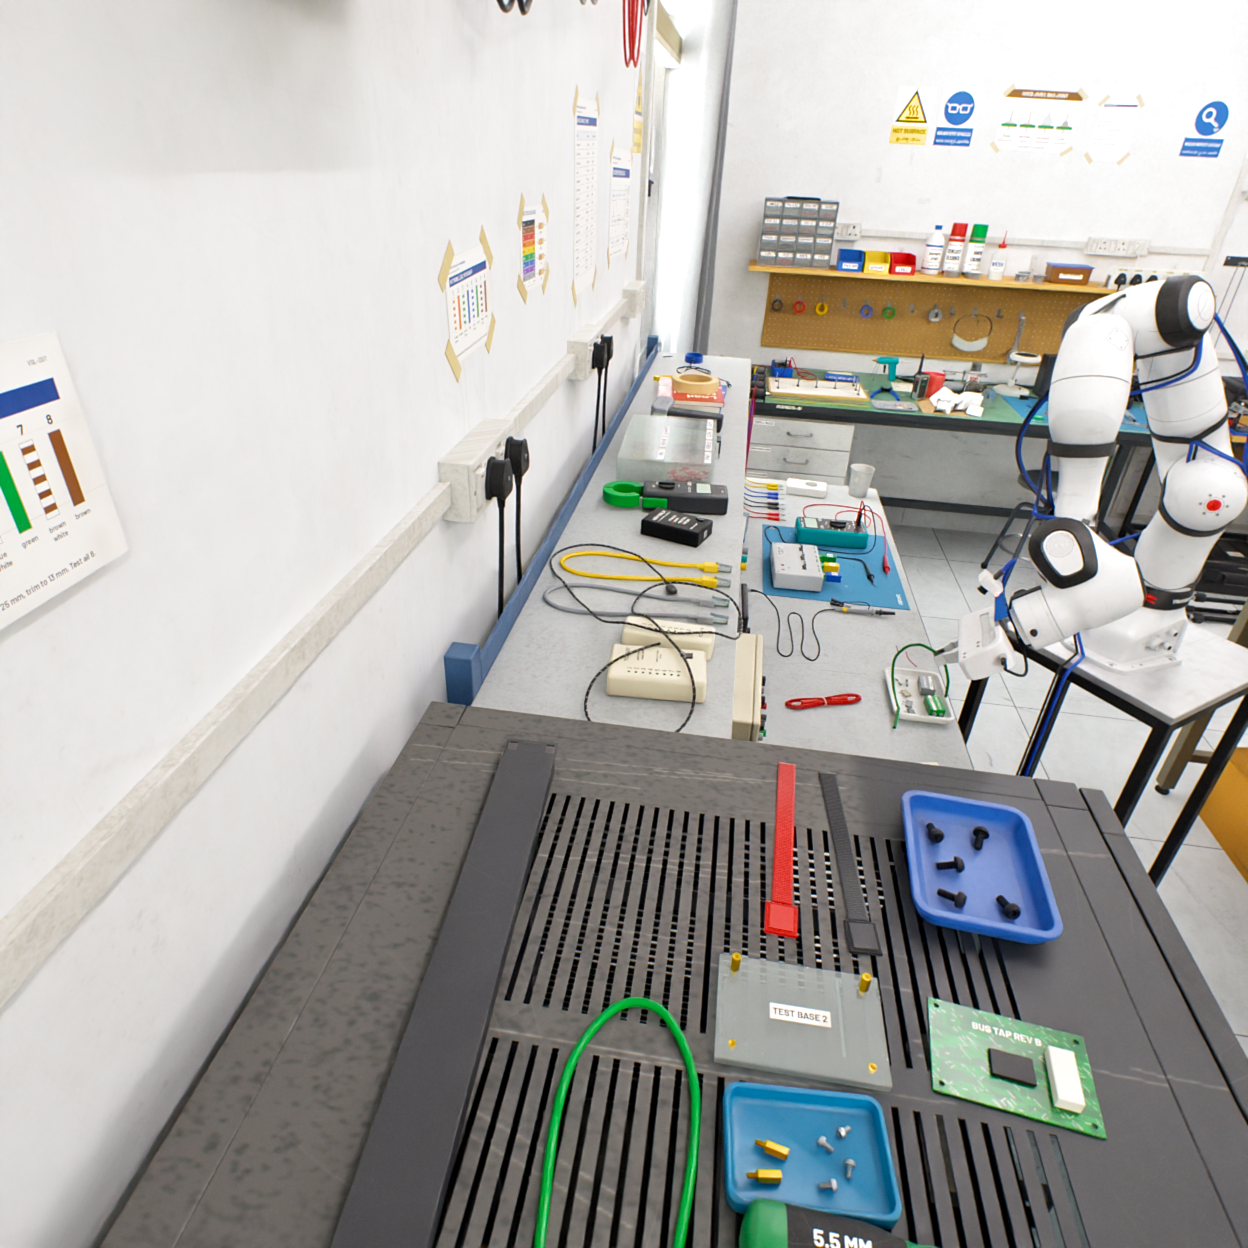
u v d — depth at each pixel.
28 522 0.339
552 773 0.654
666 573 1.100
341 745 0.680
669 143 2.851
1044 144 3.274
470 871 0.553
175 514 0.440
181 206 0.418
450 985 0.477
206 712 0.488
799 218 3.365
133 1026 0.454
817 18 3.182
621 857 0.588
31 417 0.336
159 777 0.438
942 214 3.453
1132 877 0.597
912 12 3.128
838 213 3.510
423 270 0.739
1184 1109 0.446
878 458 4.022
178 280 0.422
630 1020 0.478
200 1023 0.519
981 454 3.935
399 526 0.737
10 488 0.329
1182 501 1.332
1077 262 3.466
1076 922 0.554
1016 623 1.263
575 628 0.963
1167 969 0.524
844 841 0.610
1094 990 0.509
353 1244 0.363
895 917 0.552
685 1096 0.441
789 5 3.174
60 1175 0.410
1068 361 1.232
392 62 0.632
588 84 1.327
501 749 0.688
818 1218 0.368
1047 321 3.585
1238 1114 0.444
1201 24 3.018
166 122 0.401
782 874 0.579
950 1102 0.444
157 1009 0.473
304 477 0.571
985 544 3.995
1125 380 1.207
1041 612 1.233
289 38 0.495
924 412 3.224
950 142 3.318
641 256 2.117
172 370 0.425
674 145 2.852
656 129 2.812
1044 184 3.343
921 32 3.155
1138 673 1.471
